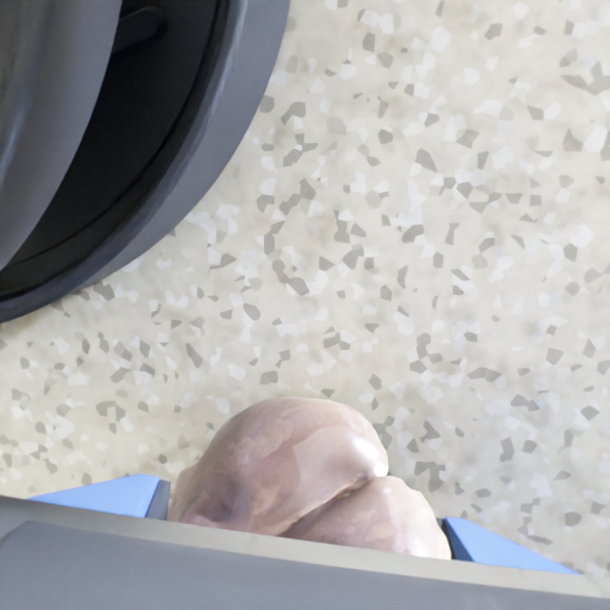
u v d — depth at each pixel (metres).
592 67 0.132
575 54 0.132
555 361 0.146
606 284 0.140
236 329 0.159
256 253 0.154
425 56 0.138
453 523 0.144
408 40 0.138
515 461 0.152
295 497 0.137
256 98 0.142
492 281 0.145
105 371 0.168
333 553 0.091
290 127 0.147
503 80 0.136
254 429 0.145
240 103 0.136
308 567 0.056
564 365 0.146
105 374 0.168
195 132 0.128
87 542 0.054
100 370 0.168
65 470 0.176
